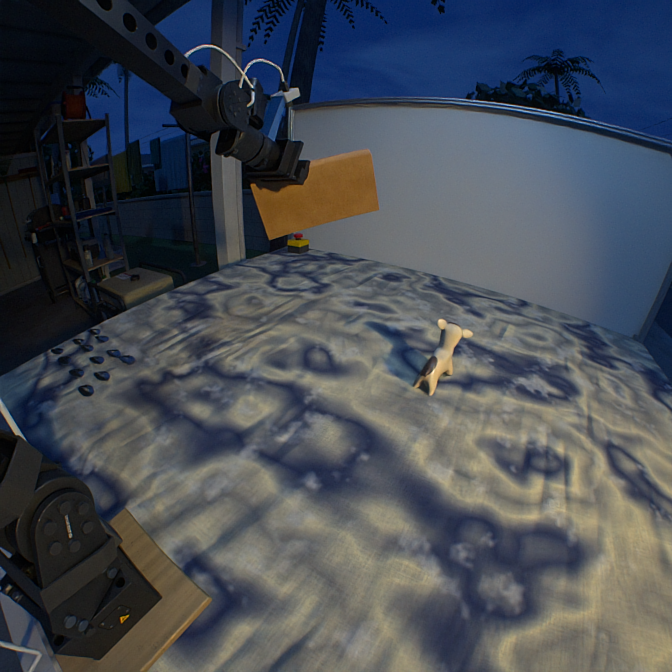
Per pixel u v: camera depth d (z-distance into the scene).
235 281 0.951
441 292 0.928
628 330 0.729
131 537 0.244
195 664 0.155
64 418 0.391
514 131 0.692
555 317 0.822
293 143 0.412
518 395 0.500
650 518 0.240
